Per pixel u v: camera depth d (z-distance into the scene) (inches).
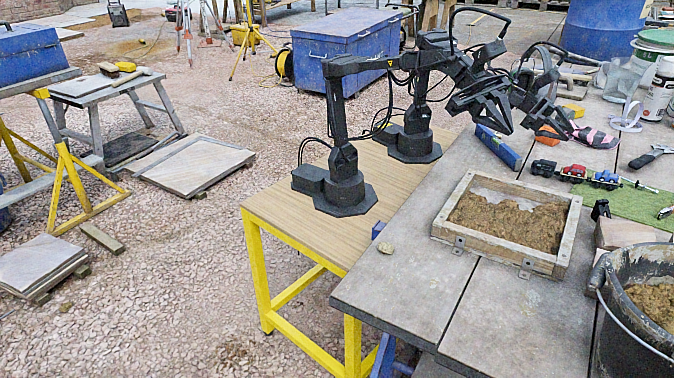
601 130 55.82
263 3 226.55
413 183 56.21
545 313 31.18
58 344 66.72
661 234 38.32
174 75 173.69
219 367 62.42
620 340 24.06
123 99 152.93
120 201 98.85
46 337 67.56
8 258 75.97
